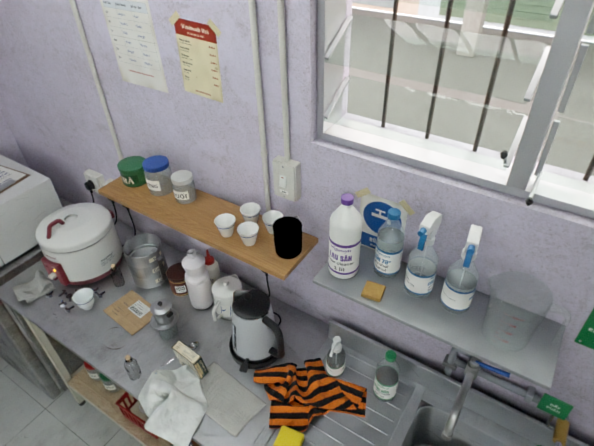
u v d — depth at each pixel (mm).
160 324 1502
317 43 1054
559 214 940
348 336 1480
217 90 1274
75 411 2259
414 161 1084
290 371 1403
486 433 1290
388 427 1314
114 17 1343
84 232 1658
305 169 1255
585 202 937
